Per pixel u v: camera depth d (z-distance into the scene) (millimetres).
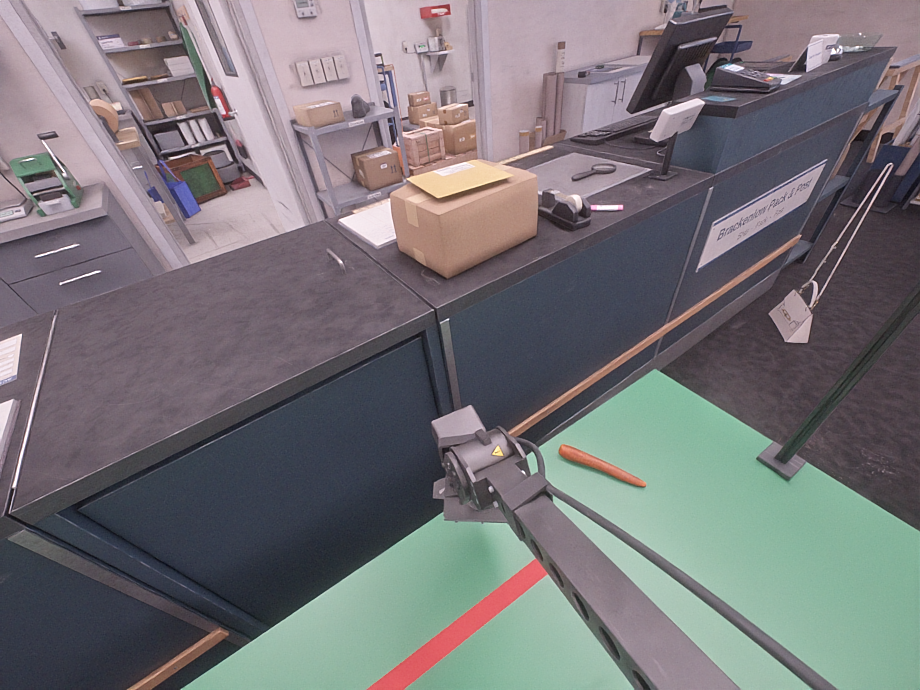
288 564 1040
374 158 2580
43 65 1814
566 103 3351
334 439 897
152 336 860
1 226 1714
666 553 653
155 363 785
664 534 676
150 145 5044
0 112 1817
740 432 810
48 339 889
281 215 3505
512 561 669
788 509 686
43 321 960
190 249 3620
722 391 1767
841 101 1497
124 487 665
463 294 859
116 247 1914
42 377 786
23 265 1759
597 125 3411
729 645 556
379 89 2683
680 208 1205
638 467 775
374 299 881
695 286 1605
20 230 1676
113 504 670
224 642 1006
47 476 598
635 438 825
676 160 1301
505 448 406
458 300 854
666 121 1099
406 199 886
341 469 965
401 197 899
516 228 966
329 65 2422
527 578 646
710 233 1410
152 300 984
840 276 2313
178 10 4131
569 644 575
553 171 1399
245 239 3665
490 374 1074
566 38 3313
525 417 1331
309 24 2294
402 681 563
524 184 911
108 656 802
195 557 839
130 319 924
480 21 2835
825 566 616
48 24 4171
